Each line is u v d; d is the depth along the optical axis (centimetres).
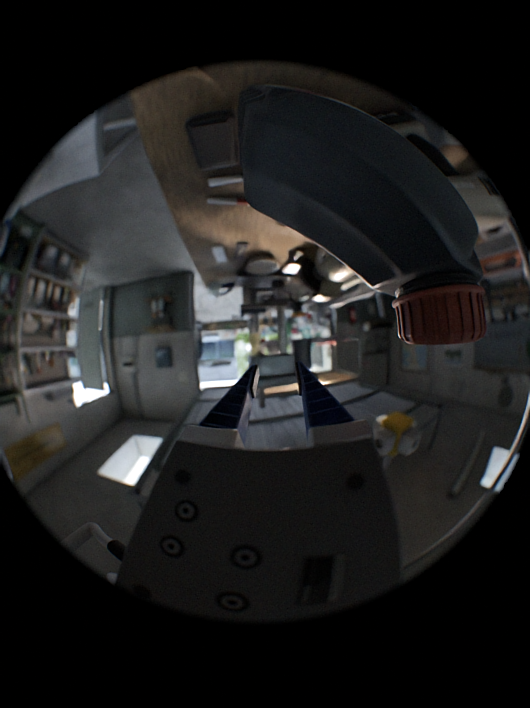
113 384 211.1
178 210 29.6
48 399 67.3
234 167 19.6
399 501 48.8
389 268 5.6
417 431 28.9
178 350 242.6
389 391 158.3
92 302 198.4
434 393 176.9
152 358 235.2
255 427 135.4
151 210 93.4
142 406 230.4
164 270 220.0
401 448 30.0
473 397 87.5
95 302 199.3
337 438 5.9
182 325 243.6
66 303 90.4
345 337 118.1
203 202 28.9
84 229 70.0
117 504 52.1
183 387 243.4
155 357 228.5
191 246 48.3
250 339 151.6
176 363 242.0
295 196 5.1
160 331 236.5
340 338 117.4
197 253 53.9
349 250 6.5
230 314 712.0
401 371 268.6
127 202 71.7
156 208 93.4
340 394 190.6
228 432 7.2
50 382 75.6
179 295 242.4
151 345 235.0
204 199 27.9
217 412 9.0
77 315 196.3
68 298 97.8
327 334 588.0
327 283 48.5
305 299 103.7
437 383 172.9
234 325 929.1
